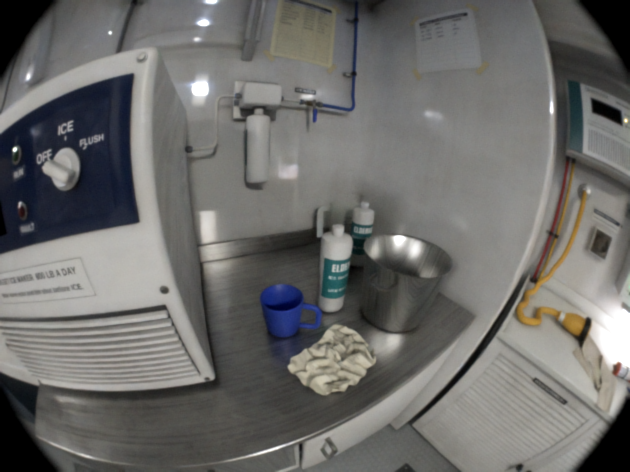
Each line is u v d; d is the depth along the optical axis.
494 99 0.333
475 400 0.481
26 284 0.078
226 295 0.513
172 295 0.200
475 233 0.467
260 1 0.343
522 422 0.277
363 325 0.451
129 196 0.143
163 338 0.199
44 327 0.093
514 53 0.225
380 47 0.585
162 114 0.173
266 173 0.566
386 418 0.565
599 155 0.220
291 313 0.376
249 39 0.399
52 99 0.056
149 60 0.106
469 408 0.494
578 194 0.411
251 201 0.667
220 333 0.396
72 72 0.060
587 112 0.208
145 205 0.157
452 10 0.296
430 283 0.357
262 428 0.226
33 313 0.085
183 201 0.375
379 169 0.750
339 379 0.321
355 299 0.537
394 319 0.410
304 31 0.501
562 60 0.235
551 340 0.334
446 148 0.500
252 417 0.241
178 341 0.214
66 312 0.124
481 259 0.457
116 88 0.098
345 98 0.674
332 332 0.413
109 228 0.142
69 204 0.107
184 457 0.145
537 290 0.534
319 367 0.339
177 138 0.302
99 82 0.085
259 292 0.539
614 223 0.237
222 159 0.573
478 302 0.467
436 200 0.565
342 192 0.825
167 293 0.194
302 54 0.539
